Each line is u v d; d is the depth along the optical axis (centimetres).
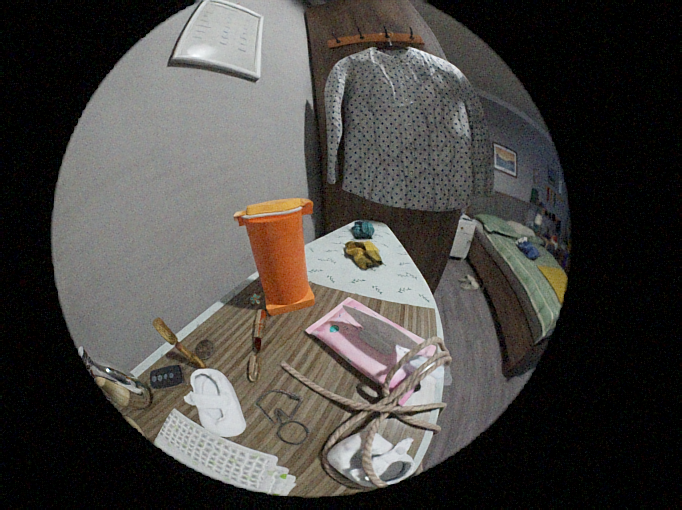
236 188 31.8
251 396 10.2
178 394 7.2
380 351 13.4
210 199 26.6
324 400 10.1
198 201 24.3
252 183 35.7
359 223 48.3
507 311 43.9
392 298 22.8
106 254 8.8
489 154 23.0
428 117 31.0
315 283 28.2
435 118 29.6
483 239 109.9
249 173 34.2
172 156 17.5
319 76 44.5
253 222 16.7
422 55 18.1
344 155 53.2
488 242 97.9
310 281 29.1
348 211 66.0
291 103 41.1
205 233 26.7
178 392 7.5
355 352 13.7
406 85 28.8
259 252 18.4
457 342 64.7
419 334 15.3
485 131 20.7
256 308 23.0
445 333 76.5
